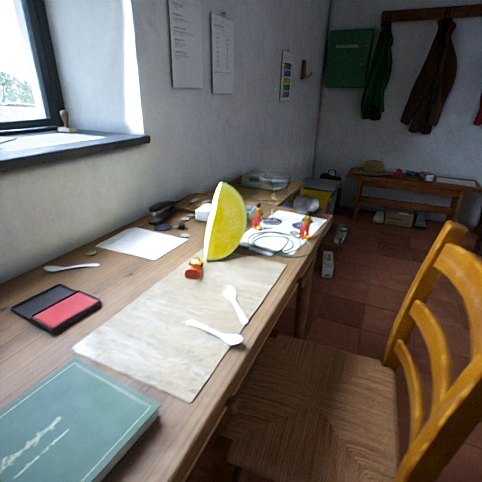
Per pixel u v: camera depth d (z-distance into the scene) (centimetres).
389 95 306.9
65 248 92.1
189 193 144.7
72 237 93.5
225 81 152.9
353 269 237.4
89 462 38.1
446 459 49.6
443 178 303.1
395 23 285.6
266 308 69.4
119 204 107.9
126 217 112.0
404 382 145.5
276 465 68.1
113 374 52.7
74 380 48.8
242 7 156.0
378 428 75.7
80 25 107.0
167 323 64.1
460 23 268.0
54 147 86.8
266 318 66.3
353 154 339.1
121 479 38.6
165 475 39.1
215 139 156.5
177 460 40.7
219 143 160.8
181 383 51.1
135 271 82.4
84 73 113.5
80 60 112.2
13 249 78.8
